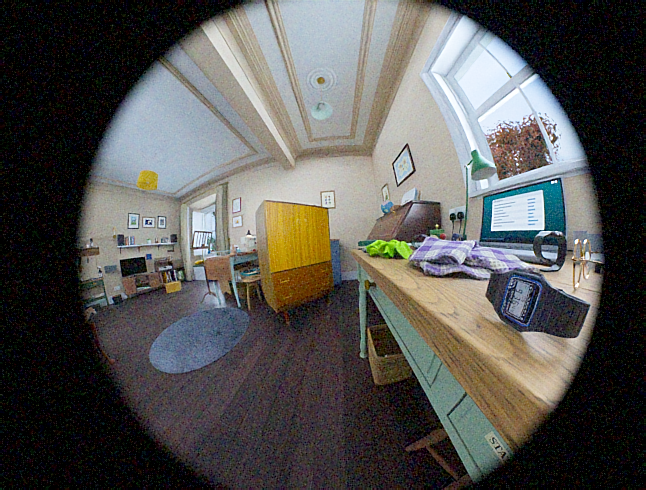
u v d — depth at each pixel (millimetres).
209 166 1692
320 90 901
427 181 927
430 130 676
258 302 1641
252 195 2431
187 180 1710
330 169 2401
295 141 1833
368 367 643
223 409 251
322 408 390
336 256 2118
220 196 2248
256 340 873
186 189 1996
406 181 1284
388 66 545
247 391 409
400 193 1484
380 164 1974
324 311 1426
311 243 1329
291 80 696
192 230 2657
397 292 136
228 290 1856
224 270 1326
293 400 421
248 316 1222
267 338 921
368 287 358
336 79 766
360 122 1517
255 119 948
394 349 715
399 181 1434
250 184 2401
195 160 1327
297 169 2391
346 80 785
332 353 793
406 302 114
